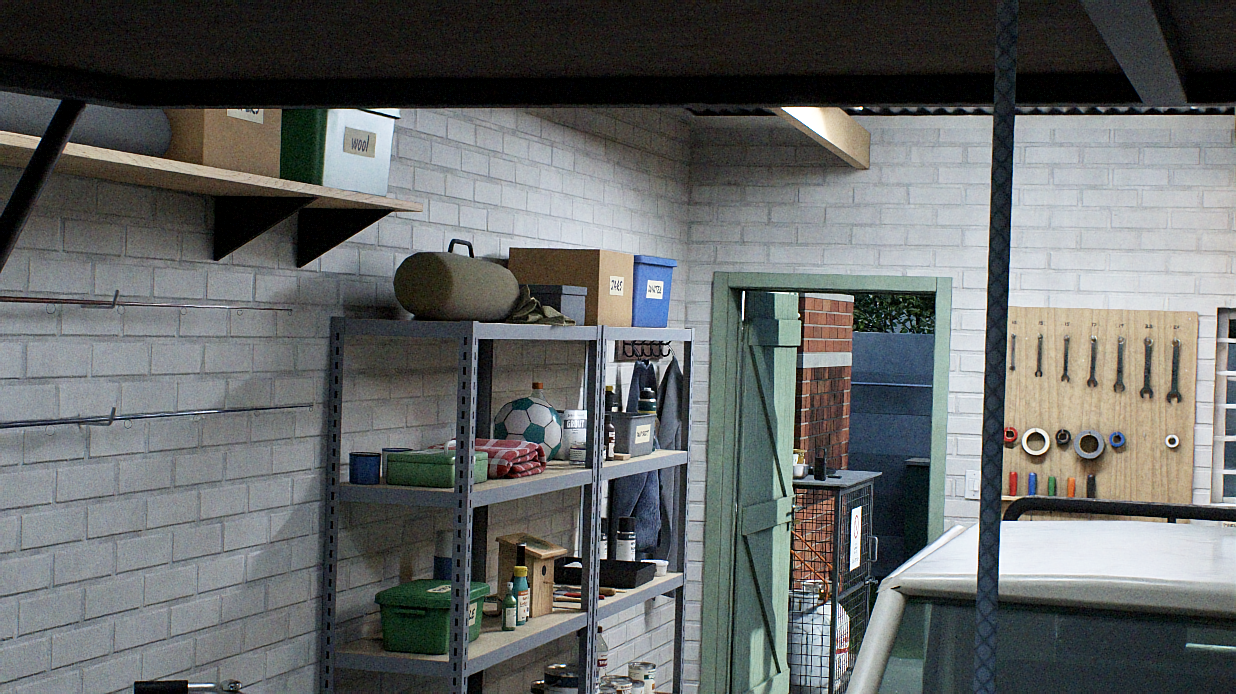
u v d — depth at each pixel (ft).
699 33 5.787
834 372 41.453
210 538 15.074
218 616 15.234
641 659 26.105
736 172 27.285
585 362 23.419
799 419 38.558
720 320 27.308
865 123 26.734
